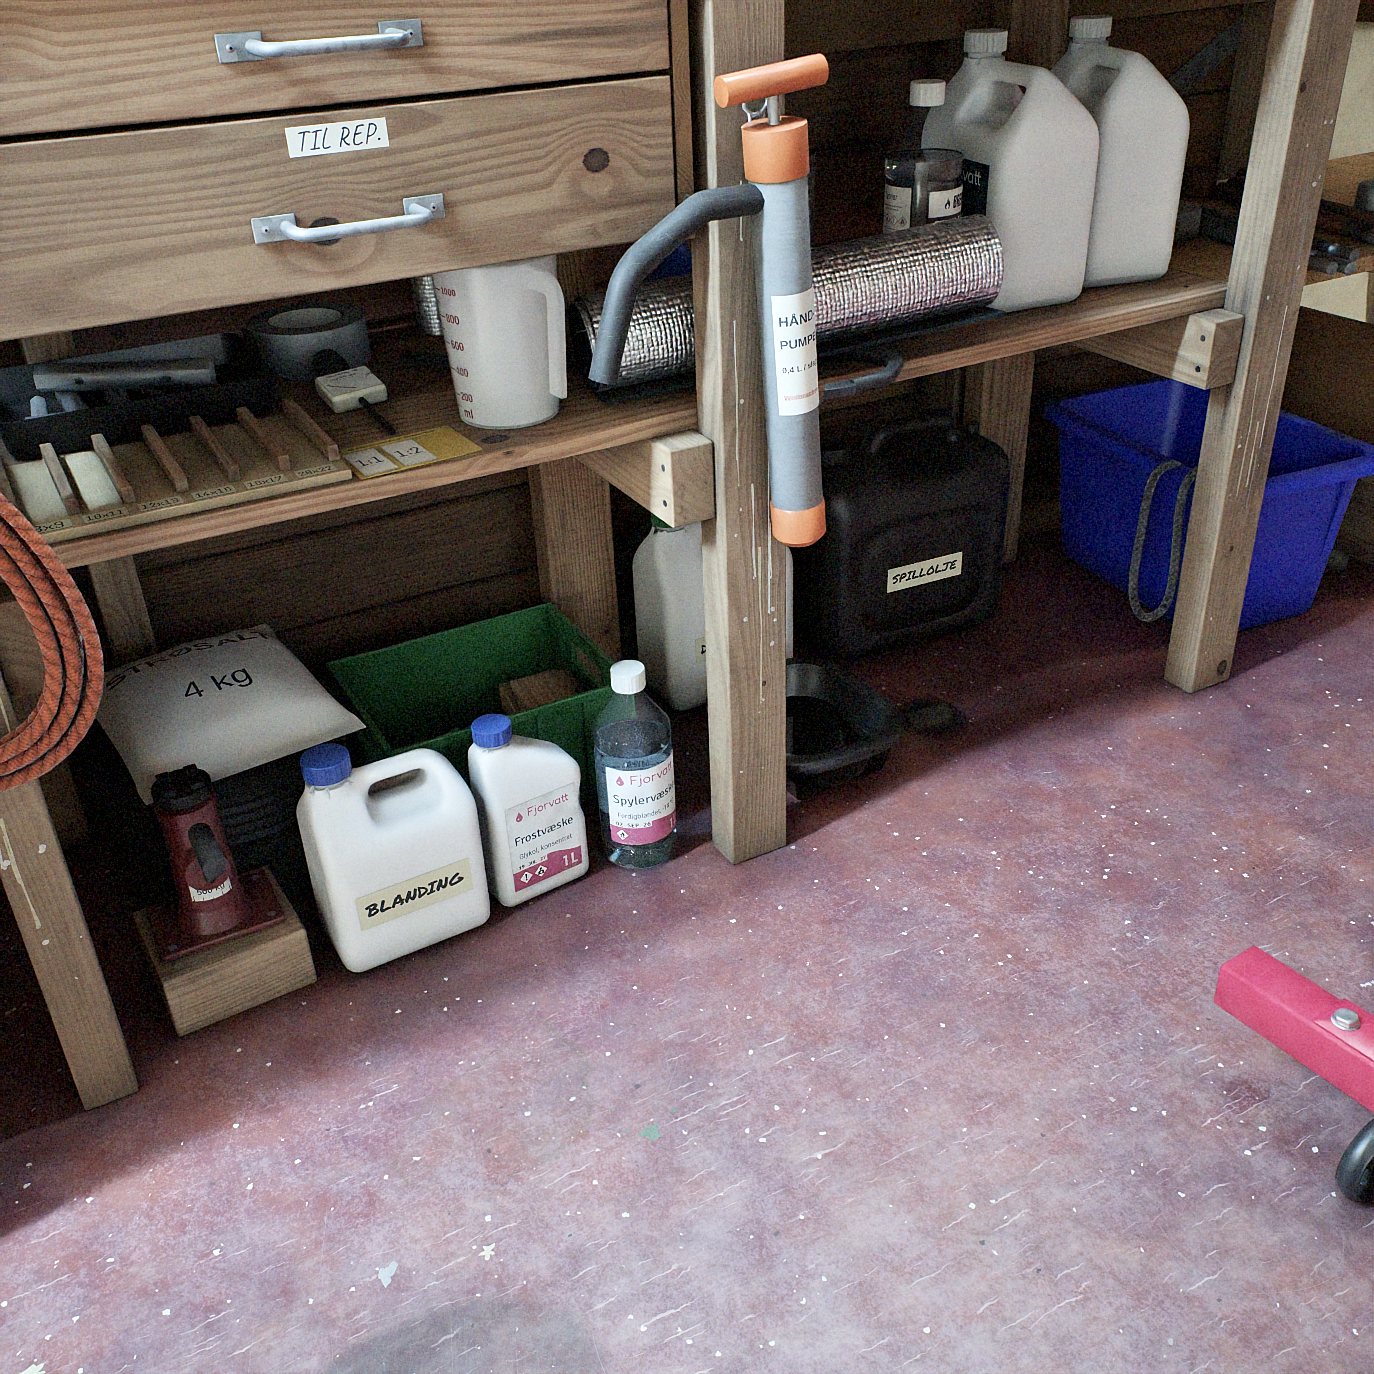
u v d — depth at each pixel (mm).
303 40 945
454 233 1093
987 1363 1026
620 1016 1349
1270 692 1823
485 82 1055
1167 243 1611
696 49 1144
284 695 1447
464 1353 1049
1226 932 1422
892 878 1517
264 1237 1146
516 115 1077
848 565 1838
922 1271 1094
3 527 984
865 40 1725
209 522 1141
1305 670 1868
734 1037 1319
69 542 1099
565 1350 1047
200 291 1020
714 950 1427
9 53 904
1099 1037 1302
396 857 1367
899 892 1496
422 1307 1084
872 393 2108
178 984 1321
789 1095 1255
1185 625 1799
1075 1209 1139
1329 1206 1134
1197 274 1662
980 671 1899
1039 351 2236
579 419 1306
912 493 1836
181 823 1302
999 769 1692
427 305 1550
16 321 971
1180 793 1635
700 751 1752
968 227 1395
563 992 1382
